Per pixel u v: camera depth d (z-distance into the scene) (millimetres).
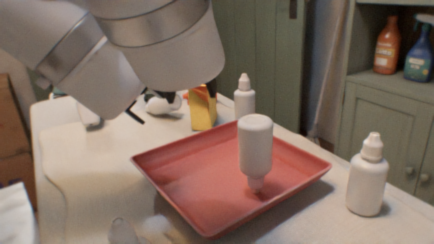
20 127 1551
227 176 387
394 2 1167
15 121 1531
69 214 354
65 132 556
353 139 1501
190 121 574
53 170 441
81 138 531
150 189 391
